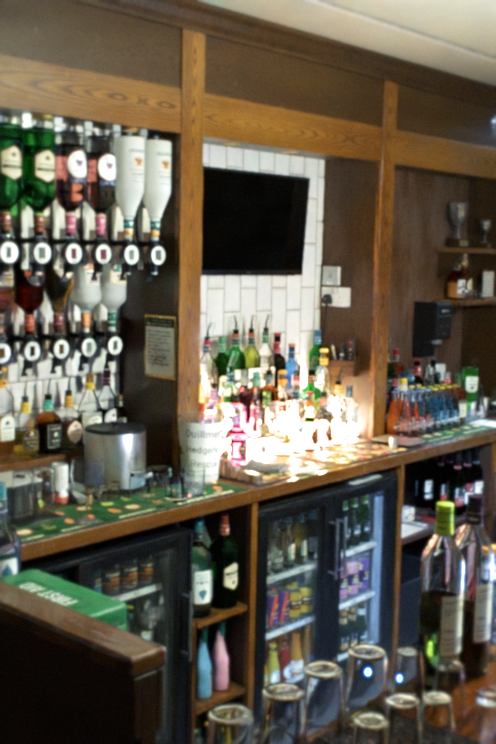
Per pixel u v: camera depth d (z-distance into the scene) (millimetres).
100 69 3193
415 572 4777
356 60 4131
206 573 3431
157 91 3373
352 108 4194
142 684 1392
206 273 4014
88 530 2968
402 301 5170
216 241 4026
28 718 1582
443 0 3335
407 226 5141
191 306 3580
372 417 4503
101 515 3121
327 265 4618
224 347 4095
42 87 3028
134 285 3693
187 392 3605
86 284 3443
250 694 3629
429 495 4882
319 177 4571
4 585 1663
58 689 1502
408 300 5211
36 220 3106
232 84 3647
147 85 3337
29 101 2999
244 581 3594
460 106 4829
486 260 5599
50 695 1517
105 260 3311
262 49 3750
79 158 3157
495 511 4883
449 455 4878
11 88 2948
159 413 3650
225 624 3675
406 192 5105
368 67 4207
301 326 4571
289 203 4323
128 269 3403
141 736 1400
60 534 2906
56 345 3397
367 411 4523
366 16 3543
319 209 4589
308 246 4554
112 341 3580
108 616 1786
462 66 4467
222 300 4164
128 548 3122
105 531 3018
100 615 1772
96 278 3346
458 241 5292
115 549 3091
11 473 3231
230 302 4201
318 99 4022
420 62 4397
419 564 4764
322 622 3929
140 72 3317
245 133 3713
